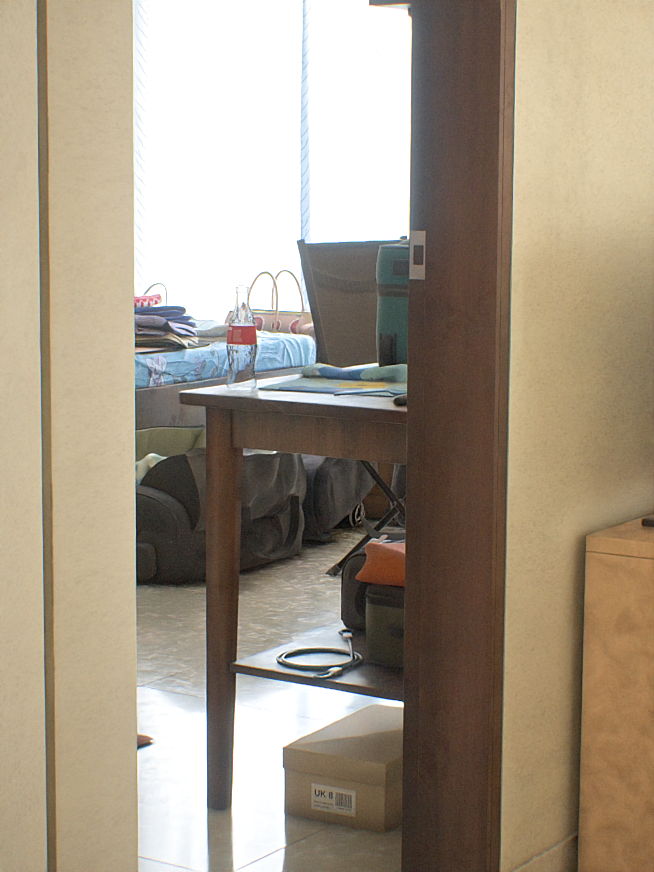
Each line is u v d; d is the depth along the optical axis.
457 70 2.780
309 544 5.918
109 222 1.821
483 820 2.887
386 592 3.400
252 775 3.669
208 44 7.946
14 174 1.677
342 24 7.722
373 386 3.441
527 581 2.927
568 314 2.968
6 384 1.689
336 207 7.823
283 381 3.548
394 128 7.640
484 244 2.786
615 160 3.059
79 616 1.830
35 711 1.754
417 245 2.860
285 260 7.966
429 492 2.878
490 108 2.758
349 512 6.036
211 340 6.831
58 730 1.818
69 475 1.803
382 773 3.344
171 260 8.191
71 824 1.843
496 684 2.875
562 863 3.082
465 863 2.911
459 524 2.856
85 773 1.854
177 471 5.326
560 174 2.913
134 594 1.894
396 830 3.369
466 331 2.817
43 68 1.739
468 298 2.809
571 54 2.912
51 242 1.758
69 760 1.834
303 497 5.680
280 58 7.860
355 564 3.650
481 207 2.783
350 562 3.658
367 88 7.594
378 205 7.672
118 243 1.834
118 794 1.897
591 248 3.014
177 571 5.300
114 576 1.867
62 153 1.761
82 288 1.798
